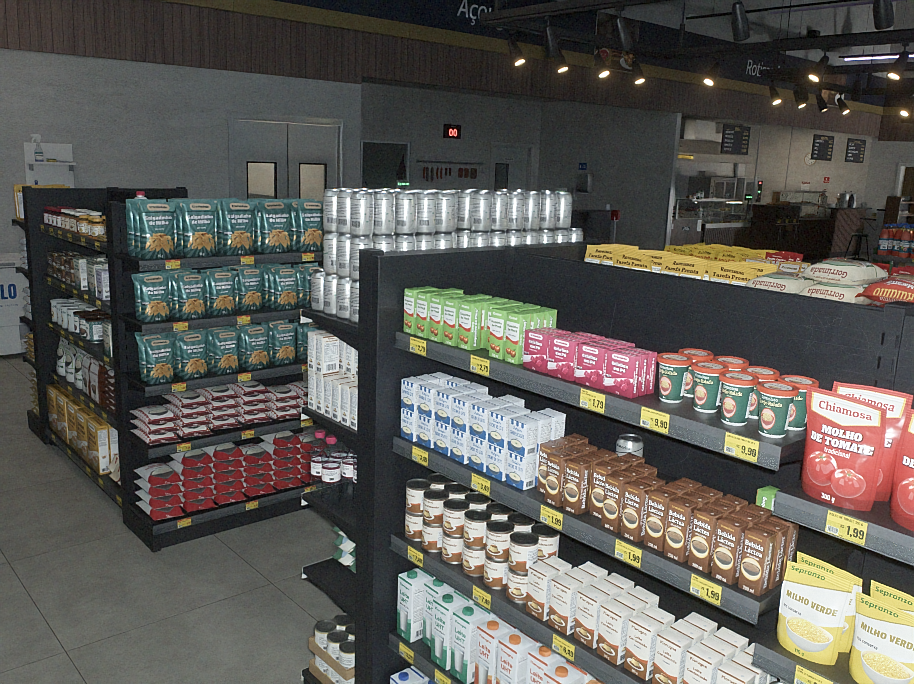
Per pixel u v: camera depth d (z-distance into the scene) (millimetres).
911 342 1616
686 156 18048
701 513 1581
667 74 13285
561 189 13001
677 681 1676
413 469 2385
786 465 1850
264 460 4115
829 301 1777
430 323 2141
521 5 10969
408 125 14034
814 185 20173
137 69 7974
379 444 2283
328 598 3489
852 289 1958
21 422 5515
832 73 7056
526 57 11254
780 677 1466
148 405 3963
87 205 4982
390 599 2427
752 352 1881
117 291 3757
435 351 2115
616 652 1783
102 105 7829
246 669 2984
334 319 2364
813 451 1406
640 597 1840
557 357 1818
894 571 1693
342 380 2434
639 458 1860
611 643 1791
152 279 3614
